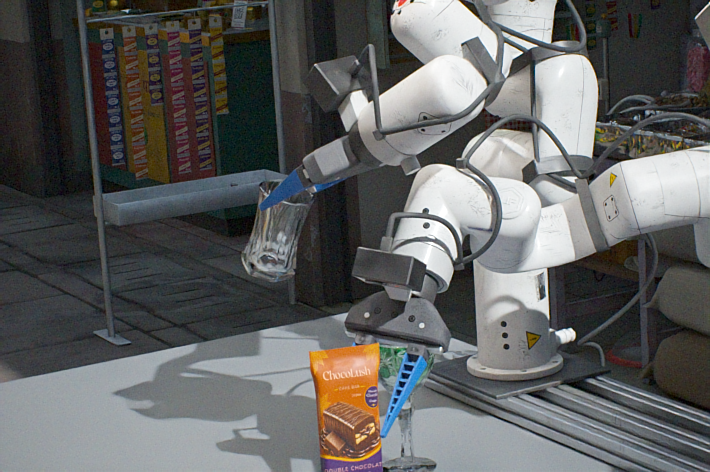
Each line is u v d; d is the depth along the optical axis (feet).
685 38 22.724
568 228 6.960
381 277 6.372
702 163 6.724
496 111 7.618
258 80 24.762
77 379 8.553
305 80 6.610
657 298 16.625
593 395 7.670
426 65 6.287
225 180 20.830
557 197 7.382
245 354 8.795
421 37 6.350
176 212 19.813
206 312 20.963
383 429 6.428
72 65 28.861
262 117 24.877
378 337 6.603
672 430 6.991
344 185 20.619
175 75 19.944
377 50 20.497
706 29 3.522
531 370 7.695
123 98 27.328
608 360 17.994
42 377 8.625
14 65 28.963
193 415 7.886
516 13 7.509
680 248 15.911
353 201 20.918
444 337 6.506
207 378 8.432
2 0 28.978
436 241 6.623
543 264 6.952
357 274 6.407
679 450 6.904
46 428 7.837
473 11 21.289
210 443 7.494
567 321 19.564
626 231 6.762
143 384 8.402
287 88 20.638
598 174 17.047
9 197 29.144
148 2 28.432
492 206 6.616
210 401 8.073
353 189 20.894
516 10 7.508
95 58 28.088
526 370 7.701
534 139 7.316
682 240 15.867
